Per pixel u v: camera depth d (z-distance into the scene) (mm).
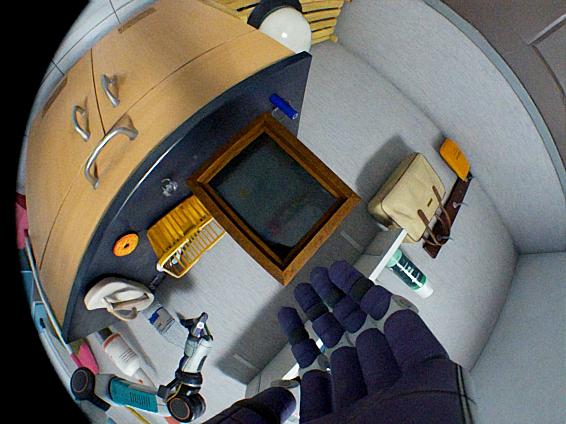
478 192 871
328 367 81
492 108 565
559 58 216
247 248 272
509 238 936
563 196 513
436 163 789
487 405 439
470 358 689
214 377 365
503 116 552
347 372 64
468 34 396
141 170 157
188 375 198
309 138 613
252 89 237
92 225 116
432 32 482
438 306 665
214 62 224
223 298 442
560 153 432
